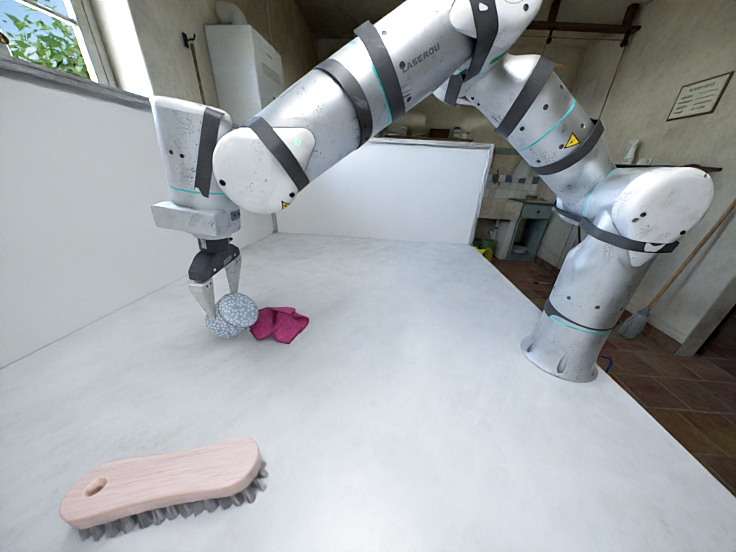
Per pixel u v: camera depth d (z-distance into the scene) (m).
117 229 0.644
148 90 1.112
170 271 0.816
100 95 0.580
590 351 0.484
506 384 0.489
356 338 0.601
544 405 0.447
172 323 0.617
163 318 0.634
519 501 0.309
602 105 2.542
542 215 3.238
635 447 0.380
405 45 0.278
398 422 0.403
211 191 0.368
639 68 2.148
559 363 0.513
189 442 0.355
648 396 1.377
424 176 1.347
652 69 2.029
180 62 1.237
